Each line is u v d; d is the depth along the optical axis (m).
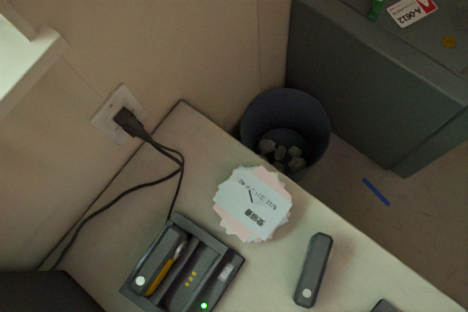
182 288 0.696
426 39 0.897
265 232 0.678
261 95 1.219
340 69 1.068
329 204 1.448
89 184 0.710
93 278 0.726
